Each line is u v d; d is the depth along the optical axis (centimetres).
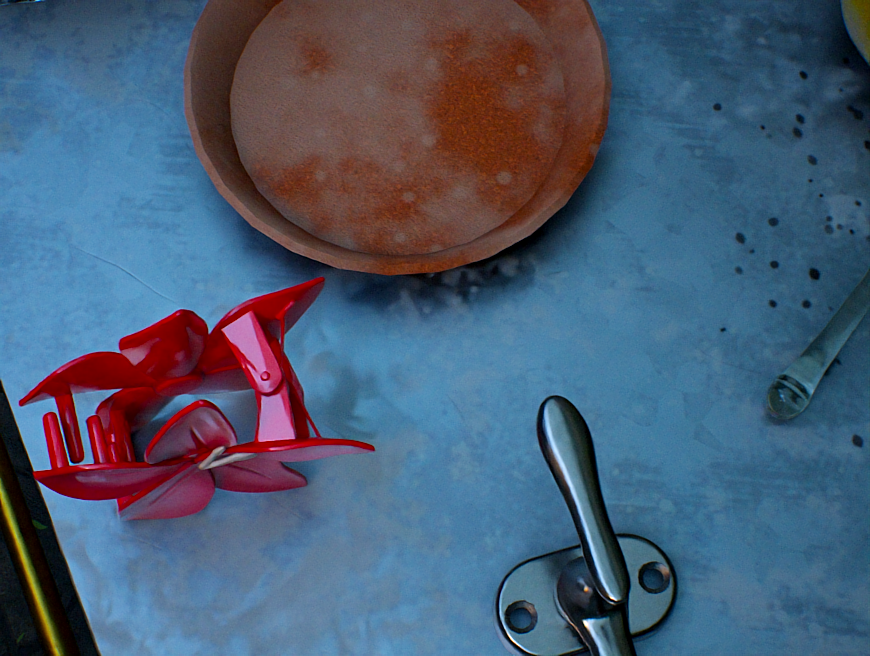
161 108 47.1
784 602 41.9
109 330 44.5
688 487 43.1
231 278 45.1
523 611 41.7
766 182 46.5
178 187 46.2
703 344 44.6
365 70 47.0
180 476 39.8
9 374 43.9
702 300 45.1
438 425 43.6
